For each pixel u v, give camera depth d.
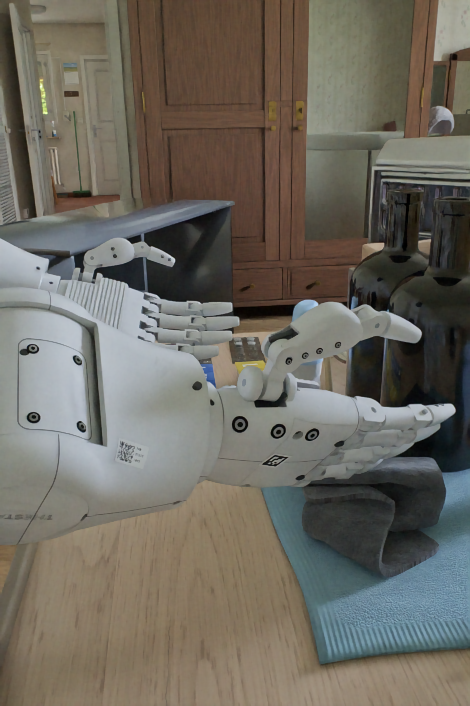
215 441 0.292
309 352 0.300
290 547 0.406
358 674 0.315
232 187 3.074
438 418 0.371
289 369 0.300
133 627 0.348
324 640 0.333
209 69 2.872
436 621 0.344
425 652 0.328
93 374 0.274
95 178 9.696
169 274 2.691
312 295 3.322
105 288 0.582
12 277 0.520
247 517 0.444
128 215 2.132
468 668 0.318
